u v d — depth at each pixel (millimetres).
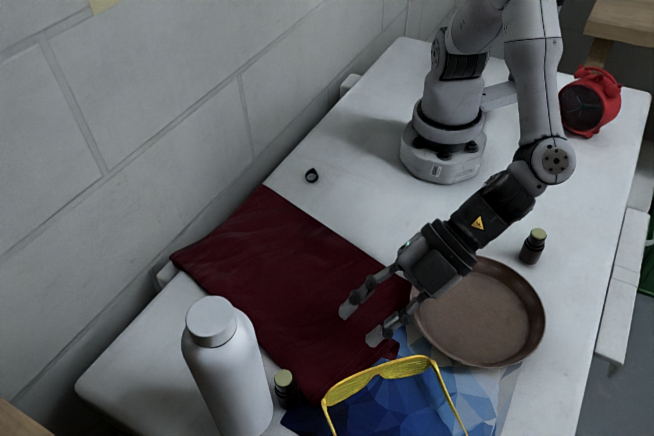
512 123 989
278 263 757
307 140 969
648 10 1228
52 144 595
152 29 666
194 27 733
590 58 1294
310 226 814
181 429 600
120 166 700
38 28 534
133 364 658
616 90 869
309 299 711
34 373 695
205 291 734
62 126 598
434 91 790
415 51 1188
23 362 672
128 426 613
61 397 758
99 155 661
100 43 605
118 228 738
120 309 806
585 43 1749
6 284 607
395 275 742
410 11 1499
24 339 659
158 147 753
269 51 922
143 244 799
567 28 1746
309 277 741
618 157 912
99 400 629
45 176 602
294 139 1128
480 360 643
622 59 1725
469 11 622
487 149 937
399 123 999
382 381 633
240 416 535
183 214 864
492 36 628
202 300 462
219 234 801
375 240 792
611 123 980
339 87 1244
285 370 586
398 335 676
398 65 1147
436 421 597
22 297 634
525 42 512
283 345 654
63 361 735
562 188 862
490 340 662
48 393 732
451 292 714
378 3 1276
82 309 732
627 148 928
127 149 700
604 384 1502
